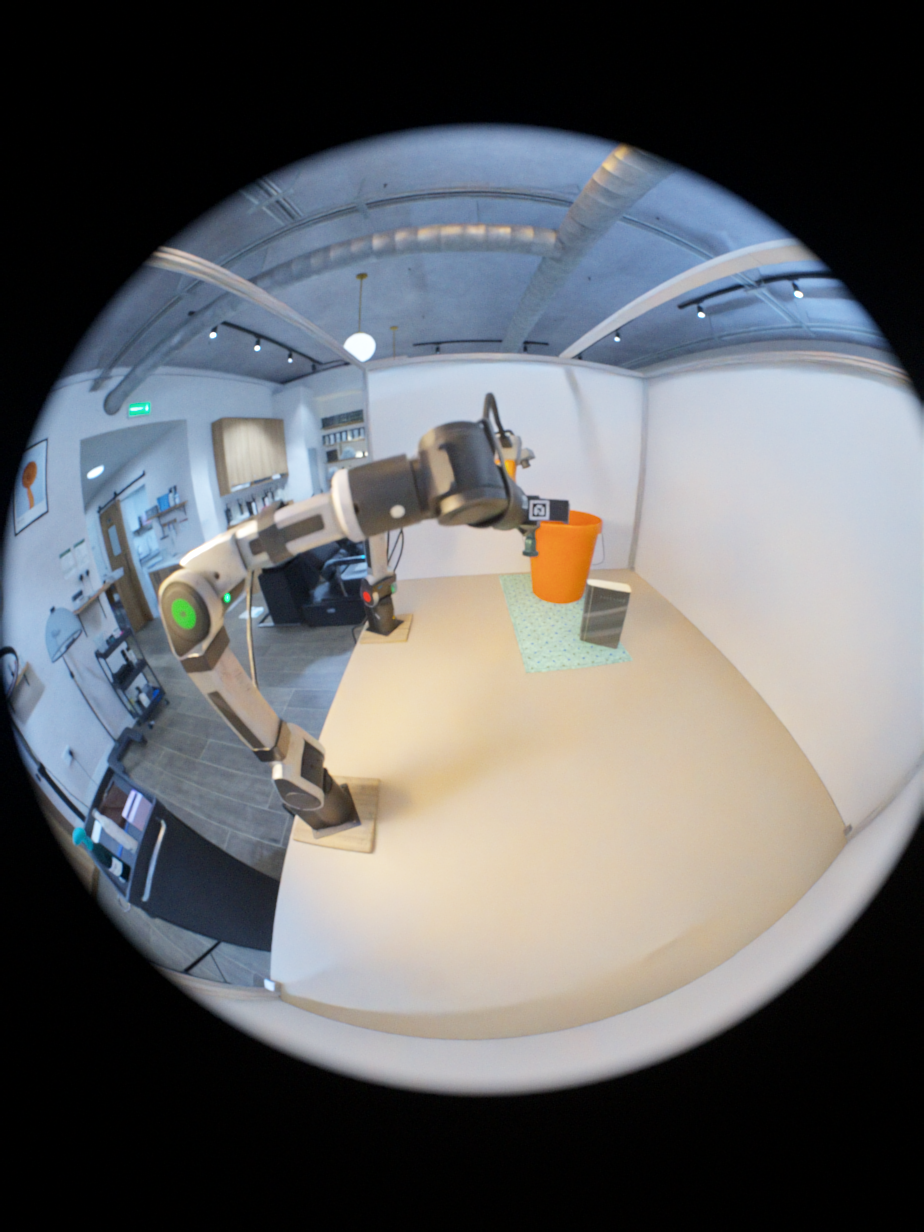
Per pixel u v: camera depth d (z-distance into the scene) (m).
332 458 4.700
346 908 0.256
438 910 0.274
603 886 0.289
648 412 0.912
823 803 0.235
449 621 0.936
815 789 0.275
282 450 3.731
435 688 0.684
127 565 2.311
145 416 1.105
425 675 0.724
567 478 1.068
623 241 0.749
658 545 1.039
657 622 0.887
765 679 0.540
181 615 0.159
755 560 0.570
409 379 0.843
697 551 0.814
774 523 0.483
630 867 0.306
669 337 2.233
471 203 0.543
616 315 0.426
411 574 1.219
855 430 0.158
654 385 0.817
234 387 2.378
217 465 2.468
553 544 0.882
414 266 1.283
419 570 1.213
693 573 0.848
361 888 0.291
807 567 0.397
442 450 0.196
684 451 0.778
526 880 0.315
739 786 0.371
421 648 0.819
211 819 0.898
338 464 4.870
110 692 1.023
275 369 2.775
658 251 0.725
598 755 0.504
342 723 0.584
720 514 0.680
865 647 0.232
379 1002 0.119
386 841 0.369
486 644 0.828
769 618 0.533
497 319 2.555
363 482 0.188
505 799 0.443
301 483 4.167
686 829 0.336
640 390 0.884
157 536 2.317
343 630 2.564
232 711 0.233
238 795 1.090
